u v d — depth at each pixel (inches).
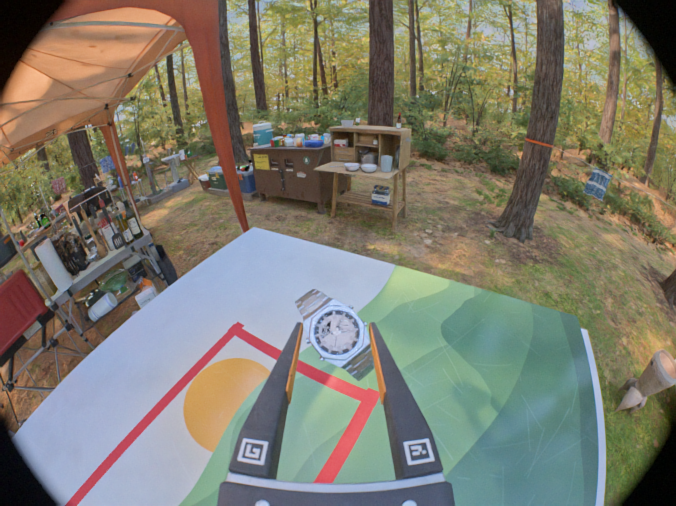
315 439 13.54
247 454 3.03
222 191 151.62
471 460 10.97
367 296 25.44
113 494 6.33
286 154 110.15
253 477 2.74
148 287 37.38
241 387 16.76
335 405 15.77
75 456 7.11
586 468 6.70
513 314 21.54
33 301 22.10
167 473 9.62
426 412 14.71
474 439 12.23
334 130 91.02
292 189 120.51
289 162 114.68
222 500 2.11
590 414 10.22
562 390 13.20
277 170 118.64
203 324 22.17
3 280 69.66
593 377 12.96
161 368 17.23
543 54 49.29
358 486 2.72
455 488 9.55
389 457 12.20
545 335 18.50
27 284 20.57
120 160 90.87
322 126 237.49
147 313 22.89
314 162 104.89
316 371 18.26
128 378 15.55
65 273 26.69
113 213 71.83
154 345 19.29
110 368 15.90
